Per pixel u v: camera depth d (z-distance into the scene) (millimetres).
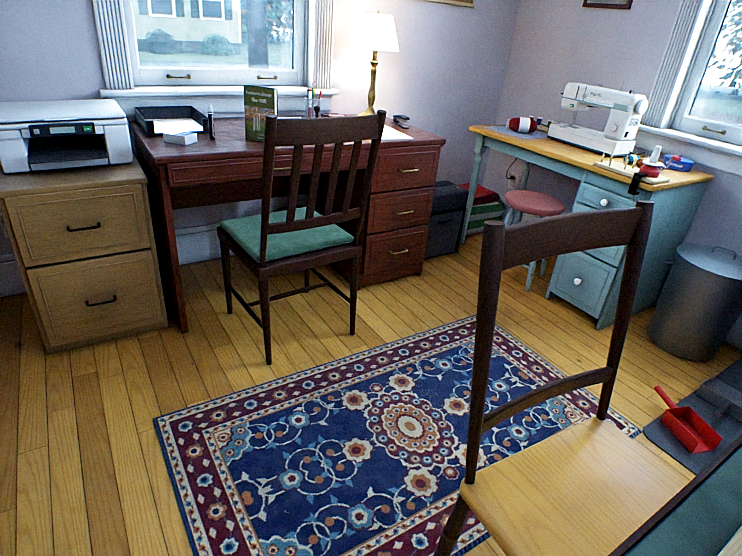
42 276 1573
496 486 876
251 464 1387
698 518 541
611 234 879
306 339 1960
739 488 584
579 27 2543
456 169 3204
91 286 1683
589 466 935
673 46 2148
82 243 1599
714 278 1859
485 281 726
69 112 1594
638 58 2315
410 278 2510
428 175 2222
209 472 1348
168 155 1561
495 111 3149
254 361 1808
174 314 2021
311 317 2106
